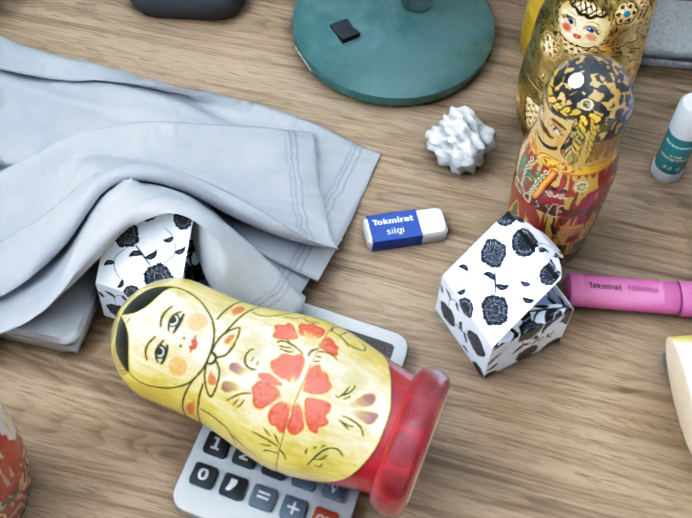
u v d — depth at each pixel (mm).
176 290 639
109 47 894
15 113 809
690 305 726
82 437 687
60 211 715
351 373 602
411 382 607
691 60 863
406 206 794
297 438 594
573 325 733
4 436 587
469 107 851
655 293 730
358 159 816
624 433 686
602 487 665
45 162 779
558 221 710
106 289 708
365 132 836
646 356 719
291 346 608
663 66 872
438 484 667
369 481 598
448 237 777
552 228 717
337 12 883
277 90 863
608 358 718
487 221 785
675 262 763
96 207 703
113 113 801
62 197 745
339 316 724
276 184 782
